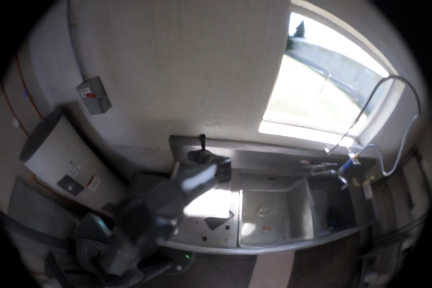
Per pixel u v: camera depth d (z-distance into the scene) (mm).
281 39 317
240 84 508
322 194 1096
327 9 135
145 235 150
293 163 842
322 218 928
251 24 296
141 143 910
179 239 633
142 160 1116
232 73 472
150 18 276
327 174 905
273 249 571
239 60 422
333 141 669
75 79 444
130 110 662
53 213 560
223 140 787
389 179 871
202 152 446
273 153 778
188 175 255
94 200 854
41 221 368
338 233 567
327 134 710
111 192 1042
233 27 316
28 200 292
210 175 281
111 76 477
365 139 627
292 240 798
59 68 338
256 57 401
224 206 759
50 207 535
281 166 886
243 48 380
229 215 737
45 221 418
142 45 372
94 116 703
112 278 140
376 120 489
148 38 349
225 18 289
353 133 683
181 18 291
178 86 539
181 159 934
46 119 448
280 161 838
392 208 630
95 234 309
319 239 575
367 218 565
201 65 454
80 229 301
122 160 1175
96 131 837
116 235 162
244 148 780
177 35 350
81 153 703
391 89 259
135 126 768
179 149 840
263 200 1100
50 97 499
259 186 1091
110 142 942
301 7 212
